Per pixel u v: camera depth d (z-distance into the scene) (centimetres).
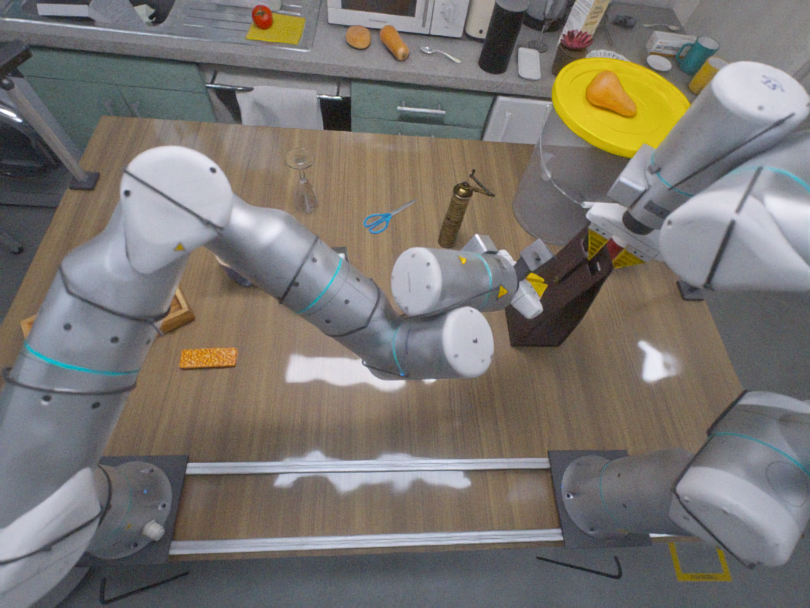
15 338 90.4
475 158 132.1
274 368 93.2
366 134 132.2
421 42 139.9
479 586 144.2
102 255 38.8
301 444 86.1
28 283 96.7
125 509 64.4
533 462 87.6
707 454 53.4
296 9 142.3
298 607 136.3
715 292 216.6
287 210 114.6
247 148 124.1
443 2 131.3
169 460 79.8
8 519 38.3
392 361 62.6
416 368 59.4
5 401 38.4
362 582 141.3
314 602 137.4
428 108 145.5
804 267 34.7
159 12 157.1
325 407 90.2
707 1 164.2
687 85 144.1
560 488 84.8
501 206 123.5
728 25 153.6
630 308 110.8
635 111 88.3
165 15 158.0
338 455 85.8
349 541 77.3
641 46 153.2
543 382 98.2
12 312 93.1
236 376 91.4
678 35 149.0
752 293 218.8
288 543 76.2
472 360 55.3
